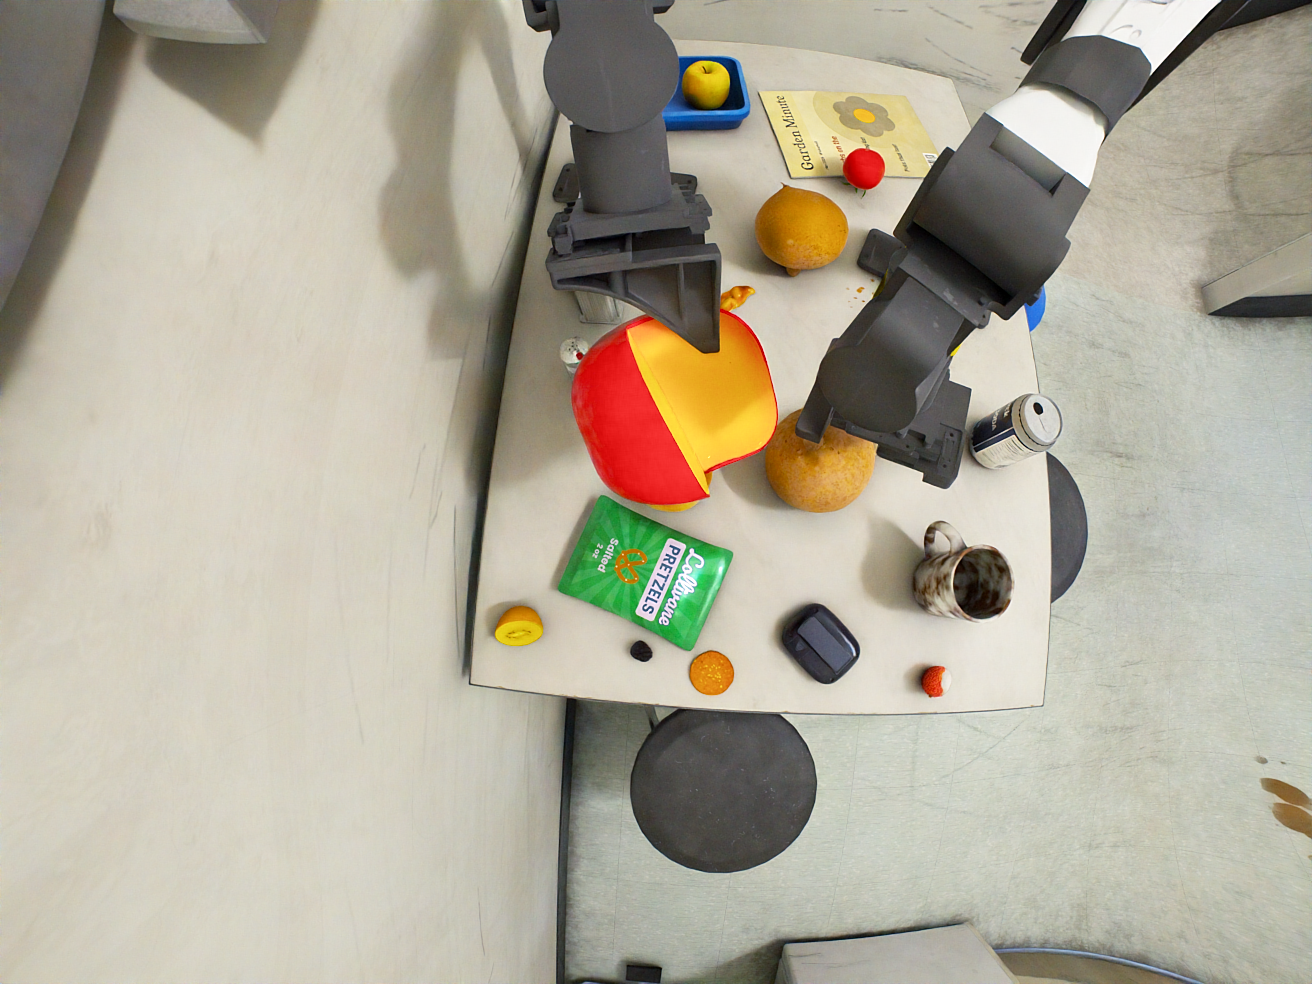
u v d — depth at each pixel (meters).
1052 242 0.176
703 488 0.323
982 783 1.157
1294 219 1.389
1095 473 1.276
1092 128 0.165
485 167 0.513
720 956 1.113
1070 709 1.170
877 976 0.885
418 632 0.471
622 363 0.294
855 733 1.206
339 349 0.325
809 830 1.169
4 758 0.134
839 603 0.547
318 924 0.269
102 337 0.148
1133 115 1.507
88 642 0.149
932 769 1.176
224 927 0.202
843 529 0.560
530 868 0.857
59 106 0.130
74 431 0.142
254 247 0.223
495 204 0.560
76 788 0.148
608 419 0.301
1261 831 1.069
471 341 0.550
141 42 0.155
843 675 0.518
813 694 0.533
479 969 0.557
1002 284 0.211
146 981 0.176
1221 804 1.082
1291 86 1.482
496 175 0.547
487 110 0.484
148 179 0.156
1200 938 1.035
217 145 0.180
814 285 0.610
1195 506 1.233
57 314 0.136
